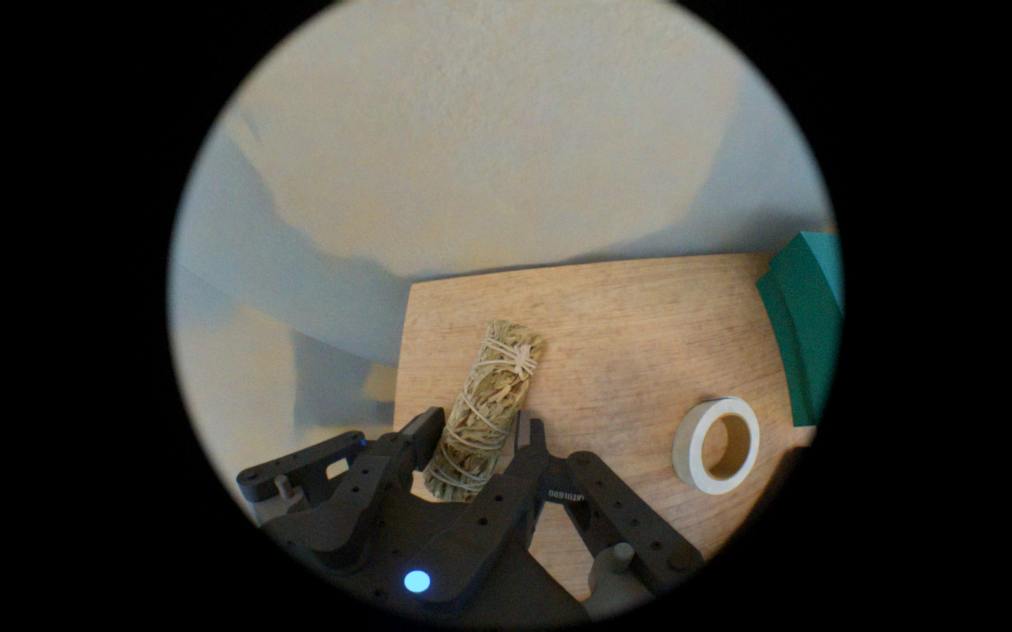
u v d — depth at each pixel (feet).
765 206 0.318
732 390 0.326
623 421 0.366
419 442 0.286
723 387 0.336
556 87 0.215
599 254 0.548
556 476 0.204
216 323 0.579
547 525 0.293
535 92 0.223
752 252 0.489
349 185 0.330
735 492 0.214
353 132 0.244
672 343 0.412
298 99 0.166
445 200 0.392
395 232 0.458
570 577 0.220
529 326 0.494
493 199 0.396
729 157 0.249
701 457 0.243
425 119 0.250
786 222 0.338
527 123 0.266
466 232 0.474
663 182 0.336
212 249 0.371
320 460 0.174
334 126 0.226
